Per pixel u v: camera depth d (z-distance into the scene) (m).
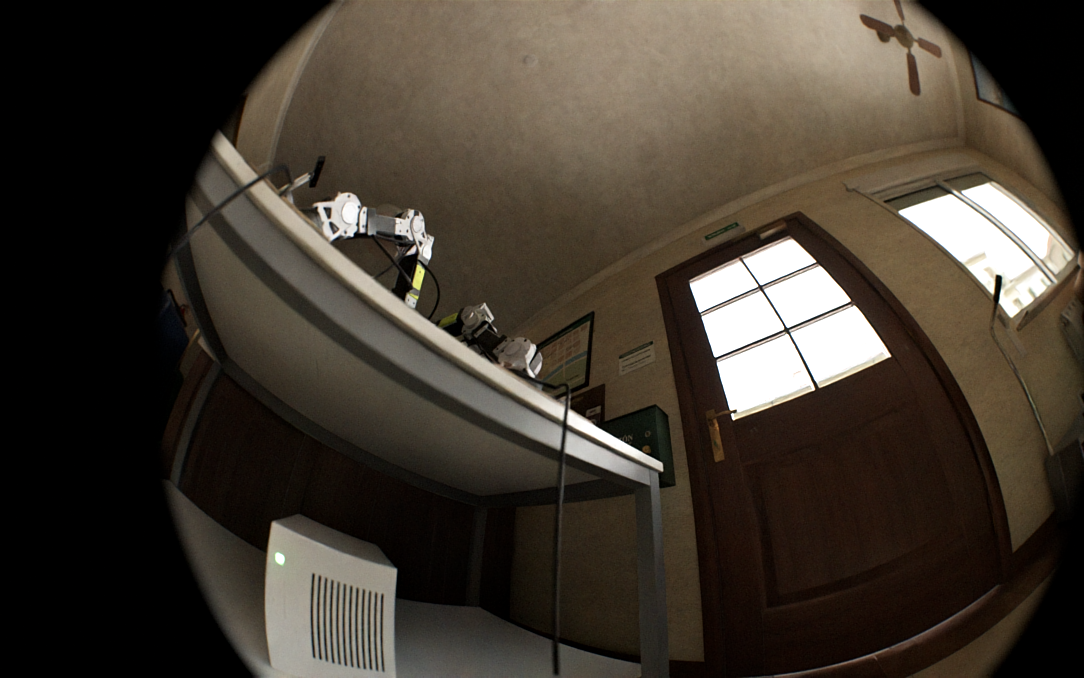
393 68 0.511
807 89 0.856
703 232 1.826
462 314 0.689
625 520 1.047
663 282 1.745
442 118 1.025
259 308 0.150
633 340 1.623
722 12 0.508
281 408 0.387
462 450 0.557
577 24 0.647
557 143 1.375
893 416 0.625
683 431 1.110
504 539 1.221
